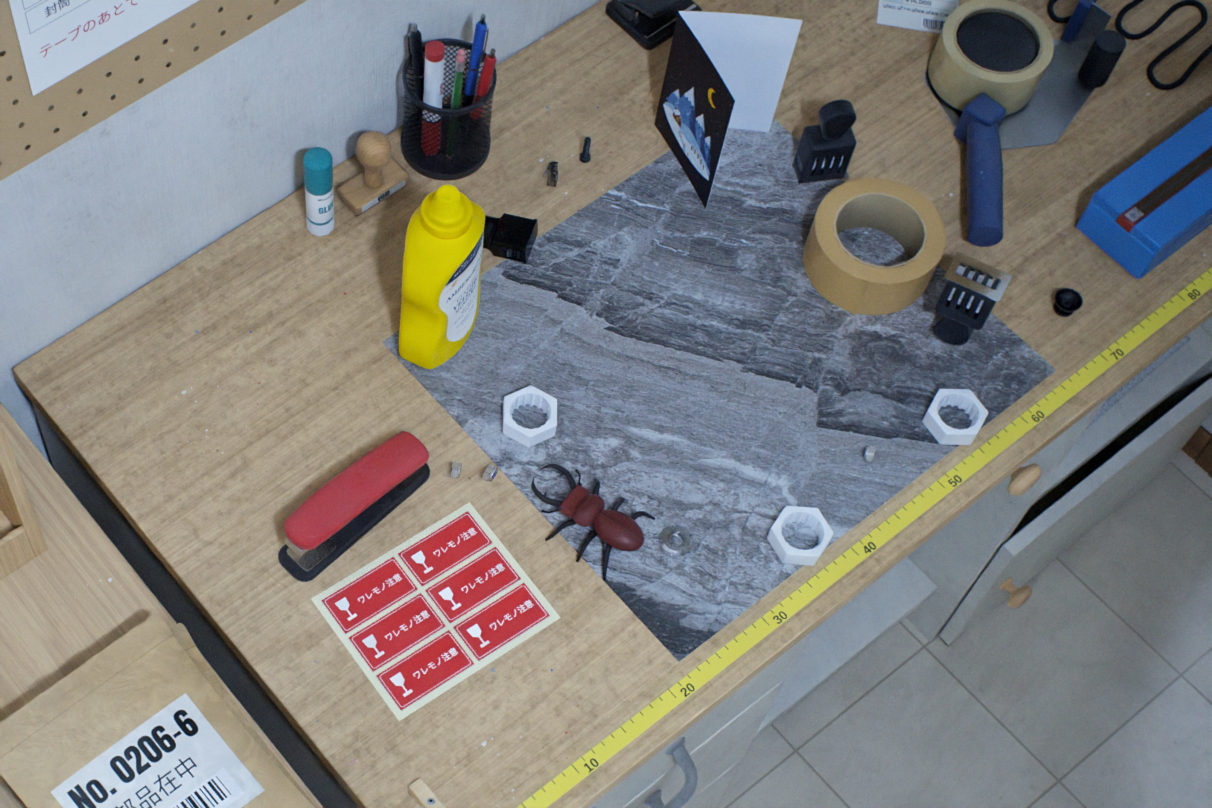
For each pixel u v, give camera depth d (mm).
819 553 1444
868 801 2218
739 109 1640
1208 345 2167
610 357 1551
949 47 1640
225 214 1596
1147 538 2382
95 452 1511
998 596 2246
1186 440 2321
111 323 1570
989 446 1510
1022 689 2285
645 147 1656
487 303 1577
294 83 1517
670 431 1517
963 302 1497
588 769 1381
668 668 1419
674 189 1633
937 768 2237
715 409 1526
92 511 1657
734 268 1593
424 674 1417
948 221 1616
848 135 1599
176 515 1483
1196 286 1583
